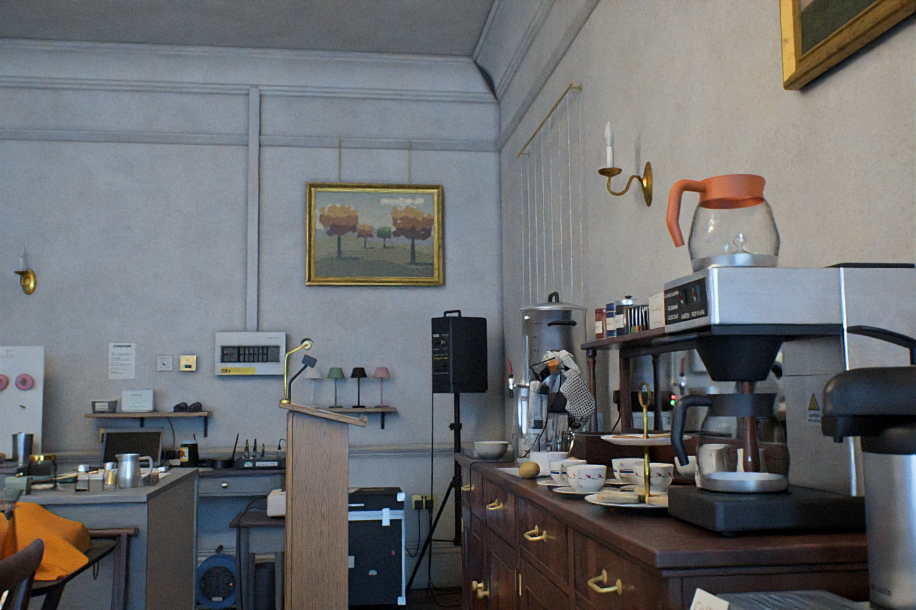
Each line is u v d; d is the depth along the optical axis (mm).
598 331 2956
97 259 5324
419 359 5520
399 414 5471
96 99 5414
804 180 1978
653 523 1523
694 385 2436
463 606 3377
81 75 5375
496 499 2670
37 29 5066
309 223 5470
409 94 5649
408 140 5619
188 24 5022
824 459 1480
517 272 5159
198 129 5478
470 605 3239
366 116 5625
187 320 5358
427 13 4914
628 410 2991
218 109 5506
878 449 1136
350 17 4954
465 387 5071
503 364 5586
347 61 5490
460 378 5057
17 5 4755
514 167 5252
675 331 1547
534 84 4589
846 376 1147
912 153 1605
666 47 2814
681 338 1456
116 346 5289
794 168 2021
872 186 1725
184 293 5371
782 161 2076
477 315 5595
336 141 5558
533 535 2165
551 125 4338
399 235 5554
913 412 1103
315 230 5488
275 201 5497
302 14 4908
